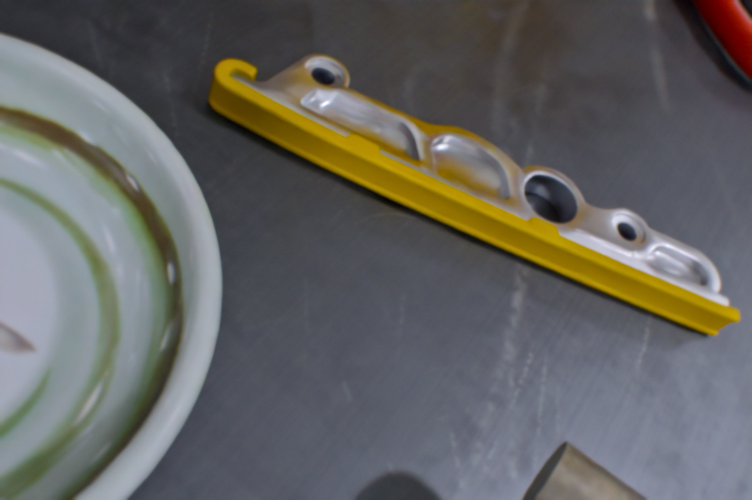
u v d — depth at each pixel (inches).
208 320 4.43
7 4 6.20
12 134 5.10
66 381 4.53
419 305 6.06
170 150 4.92
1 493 4.05
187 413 4.16
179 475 4.83
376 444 5.36
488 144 6.75
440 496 5.32
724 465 6.25
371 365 5.65
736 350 6.94
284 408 5.27
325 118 6.23
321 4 7.41
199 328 4.38
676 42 9.11
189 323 4.42
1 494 4.04
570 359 6.28
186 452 4.91
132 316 4.76
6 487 4.08
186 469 4.86
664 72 8.72
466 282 6.32
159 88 6.28
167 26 6.64
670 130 8.23
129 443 3.98
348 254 6.07
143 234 4.96
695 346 6.80
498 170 6.71
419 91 7.26
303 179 6.30
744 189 8.14
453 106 7.31
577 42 8.46
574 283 6.70
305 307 5.71
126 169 5.03
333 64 6.64
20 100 5.05
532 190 7.01
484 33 8.01
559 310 6.49
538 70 8.00
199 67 6.53
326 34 7.23
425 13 7.86
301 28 7.16
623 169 7.66
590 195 7.32
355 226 6.23
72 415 4.40
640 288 6.58
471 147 6.71
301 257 5.92
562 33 8.46
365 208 6.36
